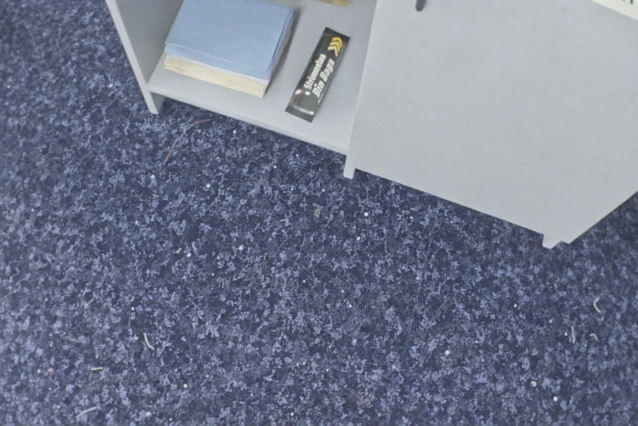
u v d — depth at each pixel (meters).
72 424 0.826
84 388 0.847
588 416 0.868
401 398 0.870
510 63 0.573
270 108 0.932
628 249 0.981
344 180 1.000
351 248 0.956
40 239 0.931
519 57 0.560
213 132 1.022
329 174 1.003
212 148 1.010
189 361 0.874
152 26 0.889
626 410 0.873
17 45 1.078
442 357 0.896
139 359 0.870
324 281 0.933
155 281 0.917
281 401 0.860
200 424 0.840
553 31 0.510
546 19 0.500
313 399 0.864
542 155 0.699
